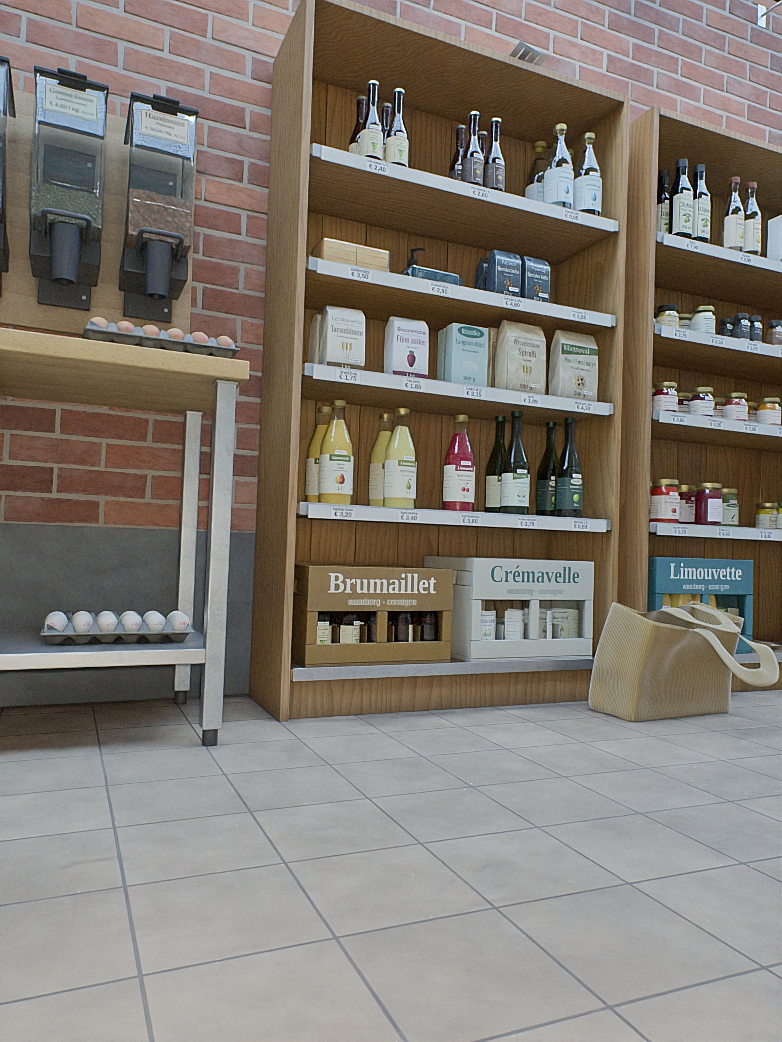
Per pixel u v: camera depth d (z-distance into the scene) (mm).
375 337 2225
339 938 809
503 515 2025
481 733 1725
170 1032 649
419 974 747
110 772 1353
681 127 2346
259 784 1310
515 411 2109
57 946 779
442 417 2310
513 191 2430
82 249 1752
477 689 2009
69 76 1679
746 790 1377
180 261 1840
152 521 1988
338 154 1855
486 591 2011
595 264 2308
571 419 2182
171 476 2010
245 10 2119
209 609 1542
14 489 1859
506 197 2049
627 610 1940
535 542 2437
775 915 901
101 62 1964
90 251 1759
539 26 2520
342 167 1894
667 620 2123
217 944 790
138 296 1960
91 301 1926
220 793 1257
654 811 1244
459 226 2212
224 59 2092
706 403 2363
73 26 1940
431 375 2297
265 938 804
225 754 1487
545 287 2124
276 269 1993
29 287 1869
